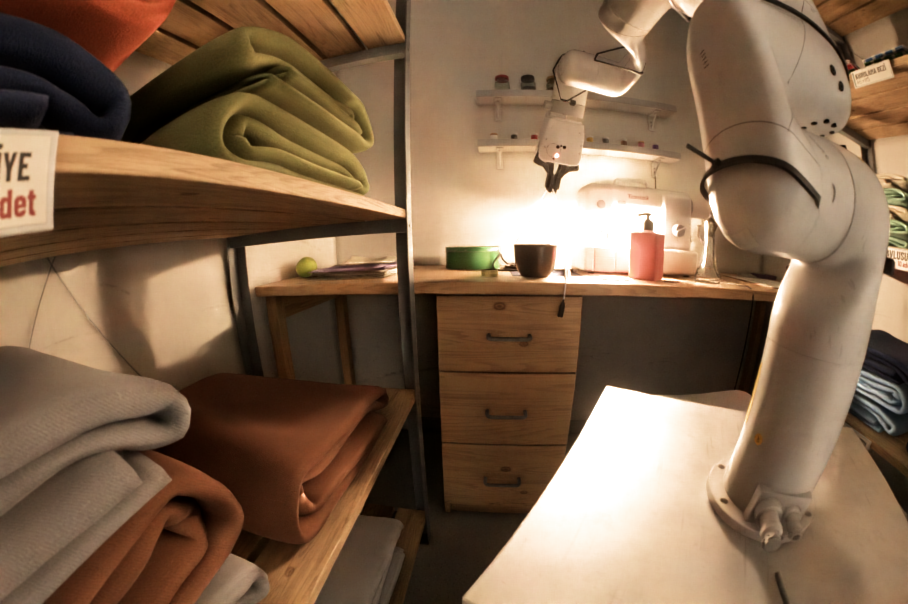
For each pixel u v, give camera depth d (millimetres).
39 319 232
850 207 91
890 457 198
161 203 179
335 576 525
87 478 90
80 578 59
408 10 516
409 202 631
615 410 395
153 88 176
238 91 223
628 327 1237
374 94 1141
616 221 1147
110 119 95
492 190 1185
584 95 543
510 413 824
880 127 253
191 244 583
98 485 92
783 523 141
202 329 630
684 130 1003
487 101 1062
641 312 1215
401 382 1427
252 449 339
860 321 103
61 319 276
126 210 165
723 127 138
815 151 93
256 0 311
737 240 154
